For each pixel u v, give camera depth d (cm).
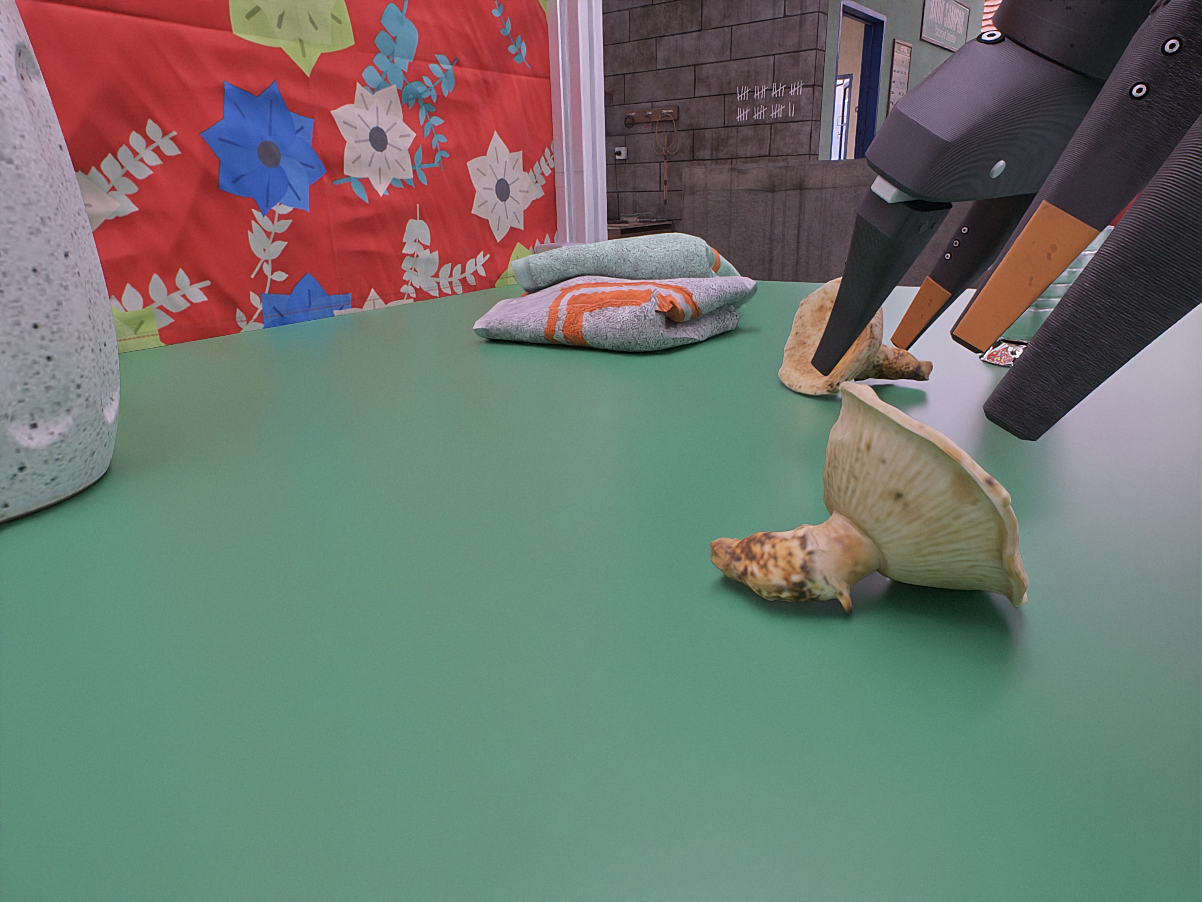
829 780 13.1
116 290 49.0
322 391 39.1
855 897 11.0
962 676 15.7
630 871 11.5
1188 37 16.7
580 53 76.5
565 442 30.4
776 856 11.7
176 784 13.5
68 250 24.5
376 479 27.1
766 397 35.8
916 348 44.8
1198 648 16.5
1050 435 29.6
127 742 14.6
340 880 11.5
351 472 27.8
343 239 61.9
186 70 50.5
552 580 19.8
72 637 18.0
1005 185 27.5
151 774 13.7
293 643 17.5
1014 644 16.7
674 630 17.5
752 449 29.0
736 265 375.1
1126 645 16.6
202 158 52.1
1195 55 16.8
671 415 33.5
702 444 29.7
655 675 15.9
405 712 15.1
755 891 11.1
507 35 73.3
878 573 19.8
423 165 67.4
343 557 21.4
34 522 24.4
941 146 24.7
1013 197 32.3
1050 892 11.1
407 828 12.4
